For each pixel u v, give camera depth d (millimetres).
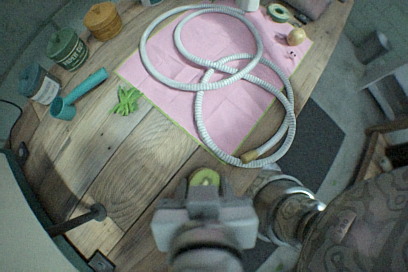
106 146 293
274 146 305
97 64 322
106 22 281
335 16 388
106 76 271
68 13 272
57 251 104
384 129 1019
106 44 332
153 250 265
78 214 267
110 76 318
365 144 1259
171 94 312
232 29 345
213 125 305
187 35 337
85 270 215
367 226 152
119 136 297
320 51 351
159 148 297
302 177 1184
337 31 373
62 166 282
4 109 250
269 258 1073
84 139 293
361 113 1313
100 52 328
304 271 201
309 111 1276
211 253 103
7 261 51
